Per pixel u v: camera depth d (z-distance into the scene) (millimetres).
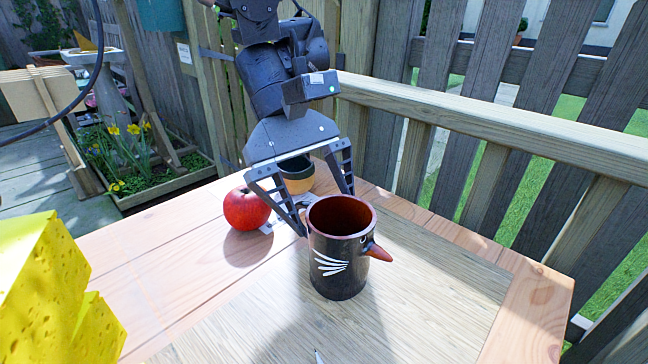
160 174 1809
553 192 622
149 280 345
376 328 300
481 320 310
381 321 307
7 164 1978
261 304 322
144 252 384
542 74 556
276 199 496
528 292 343
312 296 332
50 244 138
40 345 115
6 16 2628
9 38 2695
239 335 290
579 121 543
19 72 1479
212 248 394
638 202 525
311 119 339
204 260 375
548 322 309
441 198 830
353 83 498
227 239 410
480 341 290
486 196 428
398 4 684
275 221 446
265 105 308
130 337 285
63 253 148
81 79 2444
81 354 143
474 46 621
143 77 1665
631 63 464
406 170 512
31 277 120
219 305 320
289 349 280
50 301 129
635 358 364
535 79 567
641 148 290
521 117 363
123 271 355
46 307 125
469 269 372
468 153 724
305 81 245
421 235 426
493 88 627
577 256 370
